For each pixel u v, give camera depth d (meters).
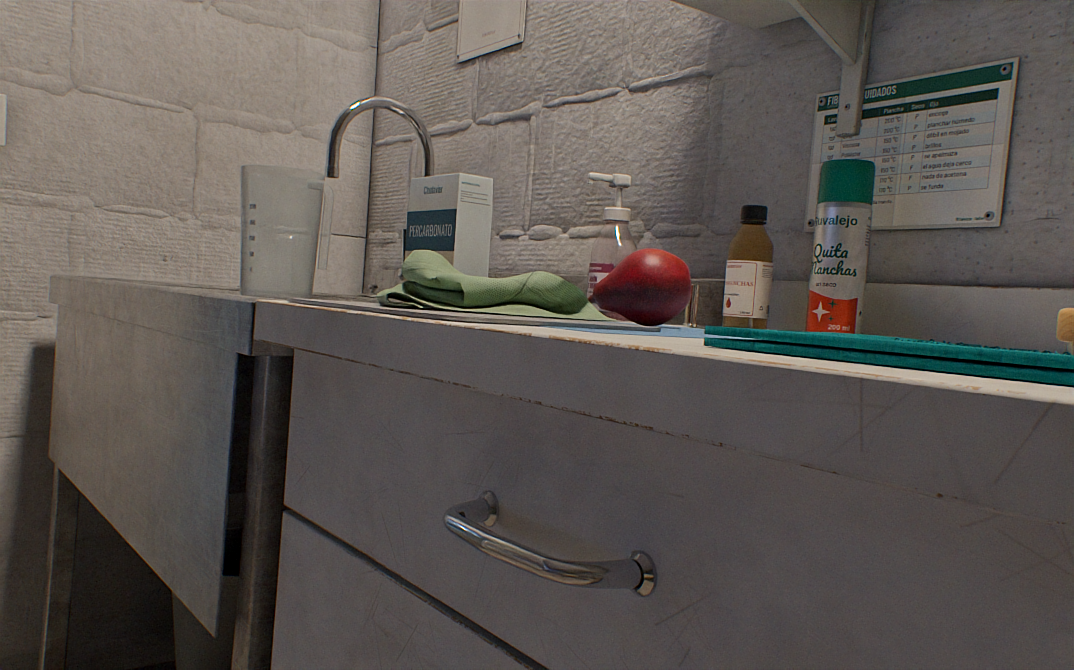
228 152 1.821
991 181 0.883
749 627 0.368
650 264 0.779
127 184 1.720
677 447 0.404
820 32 0.968
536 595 0.484
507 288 0.687
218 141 1.808
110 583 1.755
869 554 0.326
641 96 1.293
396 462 0.619
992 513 0.293
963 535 0.300
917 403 0.276
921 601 0.311
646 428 0.371
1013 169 0.872
